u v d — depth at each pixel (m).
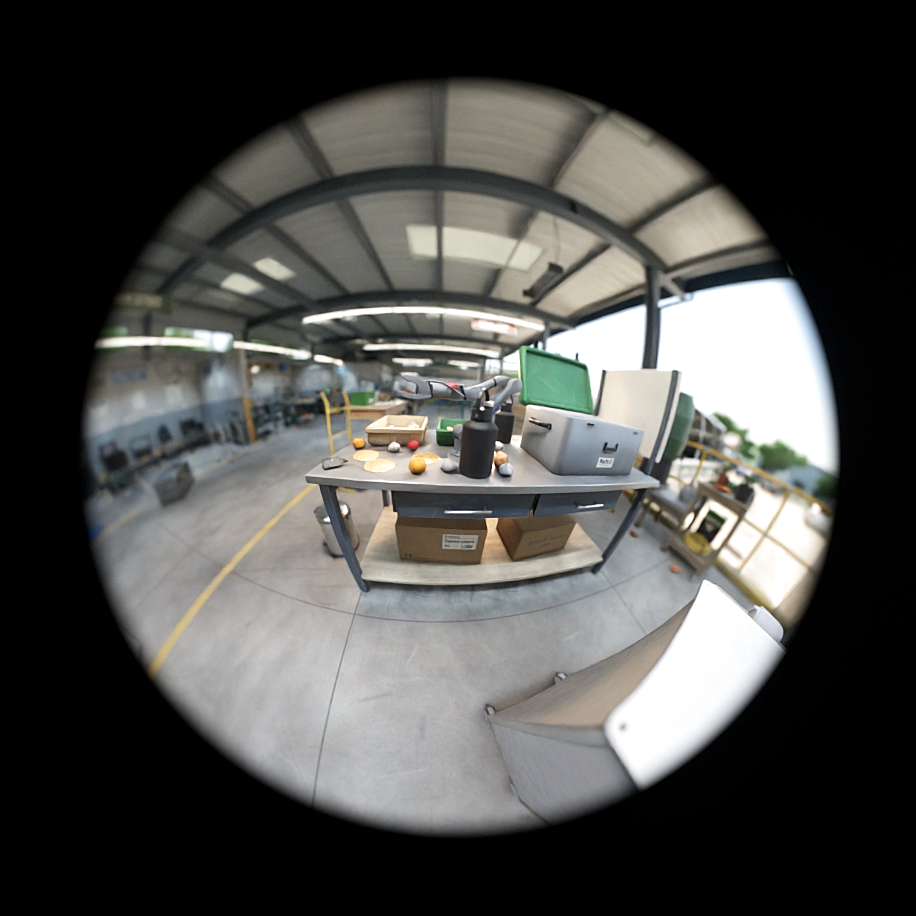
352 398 2.379
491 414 0.587
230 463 1.953
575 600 0.873
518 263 2.615
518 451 0.987
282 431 4.074
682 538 0.987
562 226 1.327
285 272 2.074
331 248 1.823
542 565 0.989
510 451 0.974
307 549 1.057
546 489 0.627
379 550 1.019
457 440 0.811
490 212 1.356
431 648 0.639
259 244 0.969
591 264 1.817
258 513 1.219
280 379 5.587
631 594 0.811
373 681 0.437
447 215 1.465
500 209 1.274
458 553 0.964
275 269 1.834
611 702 0.088
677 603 0.602
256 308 2.843
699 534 0.905
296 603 0.670
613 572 1.027
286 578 0.787
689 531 0.966
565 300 3.482
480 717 0.336
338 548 1.049
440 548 0.944
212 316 1.863
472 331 7.540
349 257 2.210
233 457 2.174
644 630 0.546
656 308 1.292
